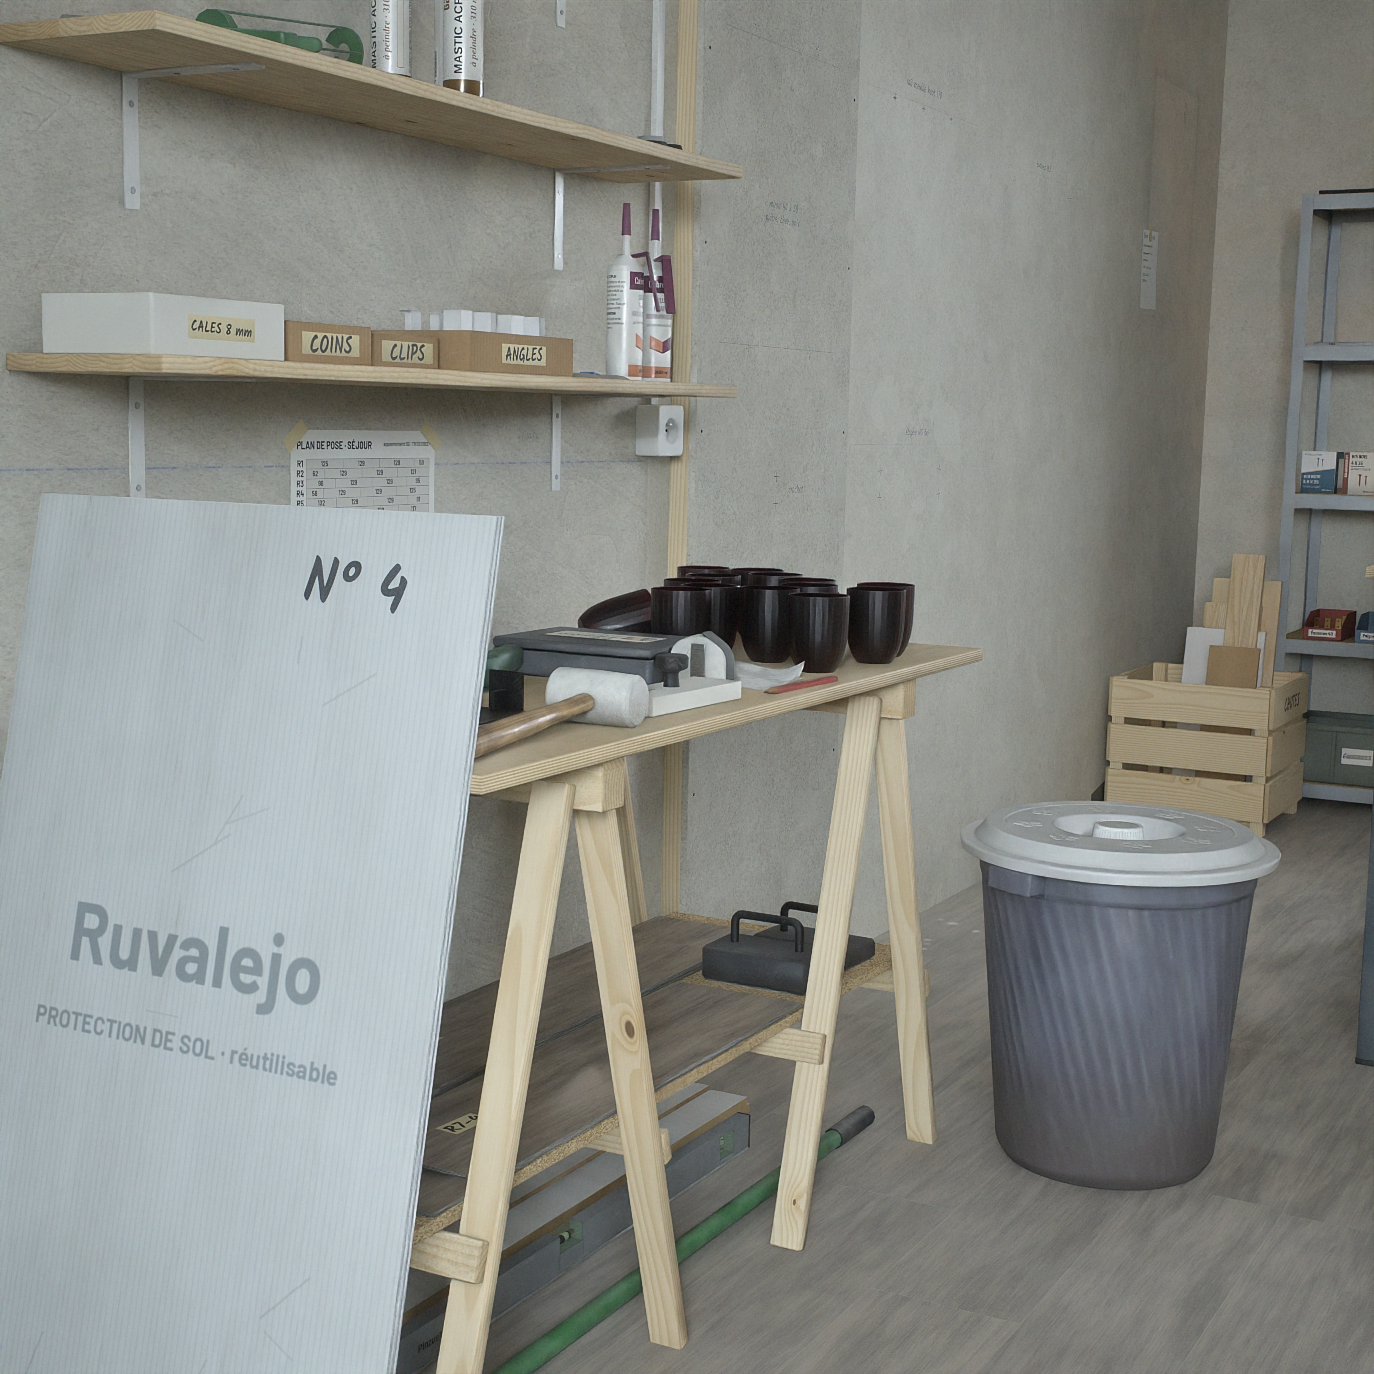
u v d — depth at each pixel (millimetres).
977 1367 2310
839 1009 3698
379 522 1868
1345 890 4753
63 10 2085
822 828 3821
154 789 1961
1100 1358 2340
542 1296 2470
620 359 2908
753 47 3316
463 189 2720
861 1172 2899
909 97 4015
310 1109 1836
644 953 2893
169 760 1956
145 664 1983
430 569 1836
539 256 2896
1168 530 5961
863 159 3847
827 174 3602
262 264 2380
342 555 1884
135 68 2137
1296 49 5971
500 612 2883
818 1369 2296
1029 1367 2314
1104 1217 2755
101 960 1970
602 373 3074
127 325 1996
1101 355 5252
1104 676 5515
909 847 2832
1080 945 2777
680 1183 2797
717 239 3261
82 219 2129
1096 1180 2843
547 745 1974
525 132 2544
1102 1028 2791
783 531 3565
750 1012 2616
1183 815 3019
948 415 4343
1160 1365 2327
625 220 2901
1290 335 6065
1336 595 6082
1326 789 5757
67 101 2099
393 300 2606
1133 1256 2629
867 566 4026
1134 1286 2538
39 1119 1986
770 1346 2350
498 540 1815
